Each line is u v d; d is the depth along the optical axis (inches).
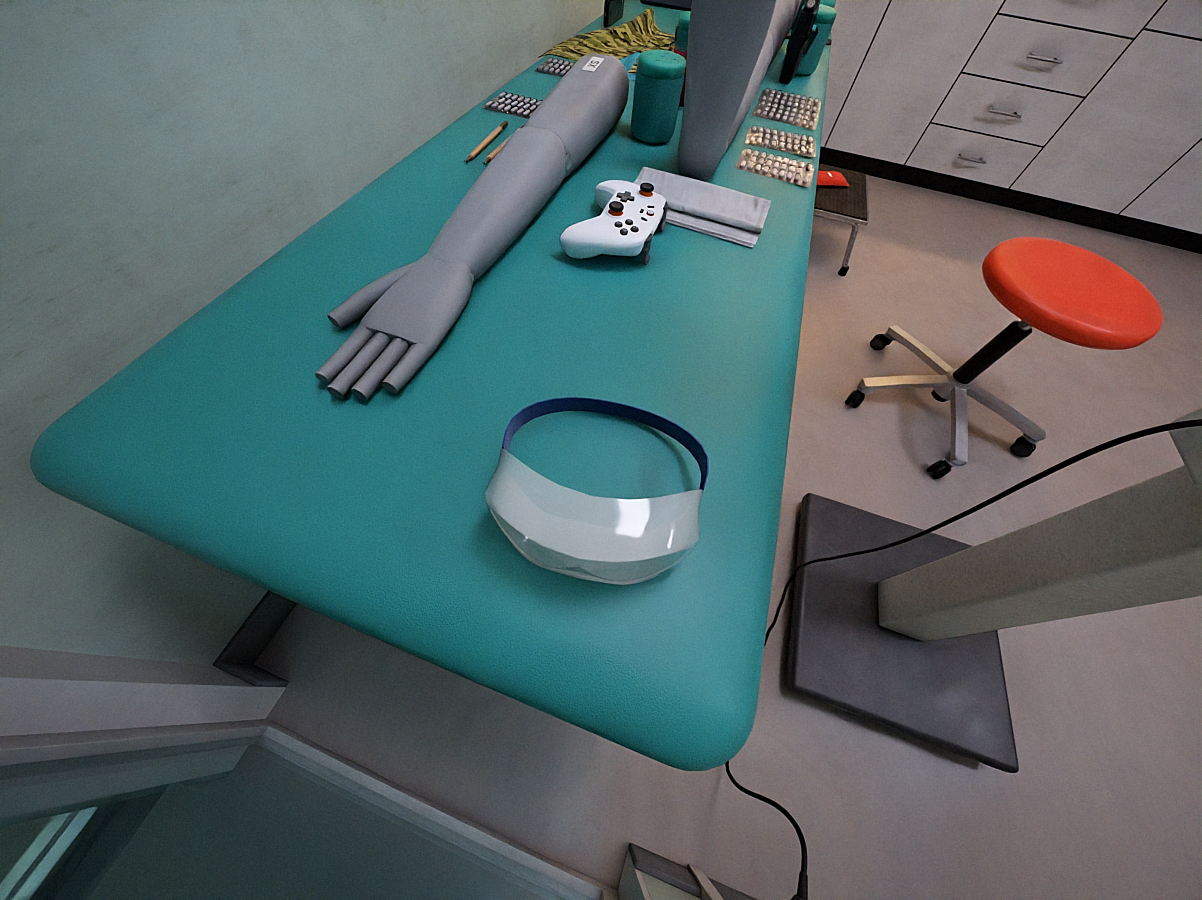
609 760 31.36
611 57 26.32
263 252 24.59
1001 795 31.38
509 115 29.20
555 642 11.30
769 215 23.87
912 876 28.64
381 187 23.22
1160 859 29.68
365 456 13.99
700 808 30.11
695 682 10.94
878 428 50.16
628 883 25.65
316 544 12.35
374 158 29.91
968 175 79.22
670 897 23.18
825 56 42.08
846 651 33.93
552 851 28.41
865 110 76.96
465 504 13.27
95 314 18.38
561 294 19.01
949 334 60.38
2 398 16.45
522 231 20.82
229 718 28.00
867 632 34.83
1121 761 32.93
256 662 33.44
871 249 71.33
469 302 18.38
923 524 43.54
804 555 38.28
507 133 27.62
